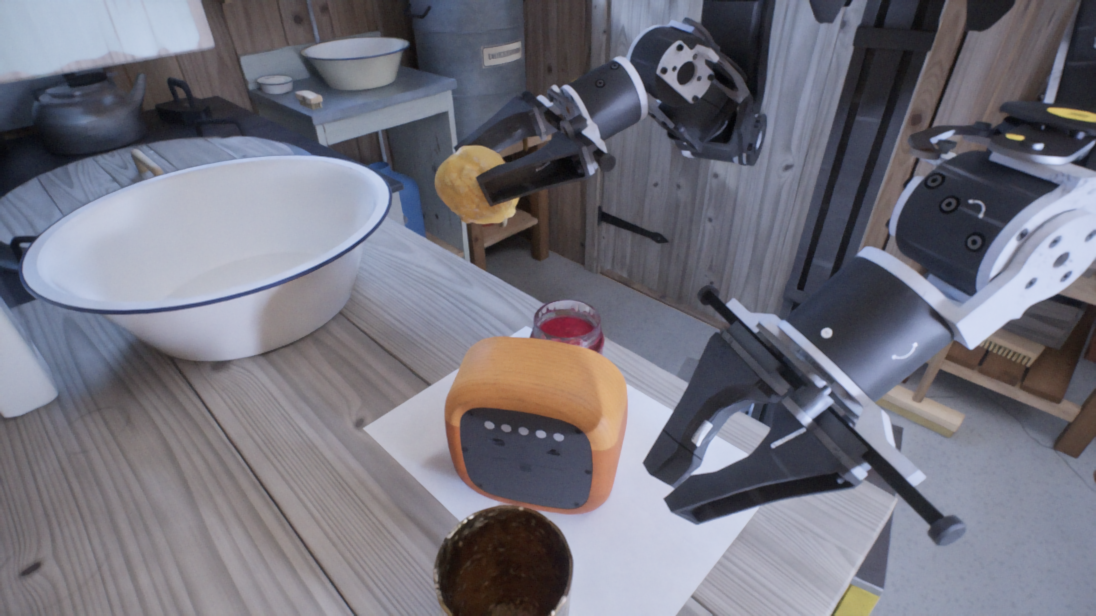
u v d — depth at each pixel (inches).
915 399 60.71
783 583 15.35
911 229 10.43
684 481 11.41
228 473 18.99
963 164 9.94
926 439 59.30
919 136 11.31
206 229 29.67
